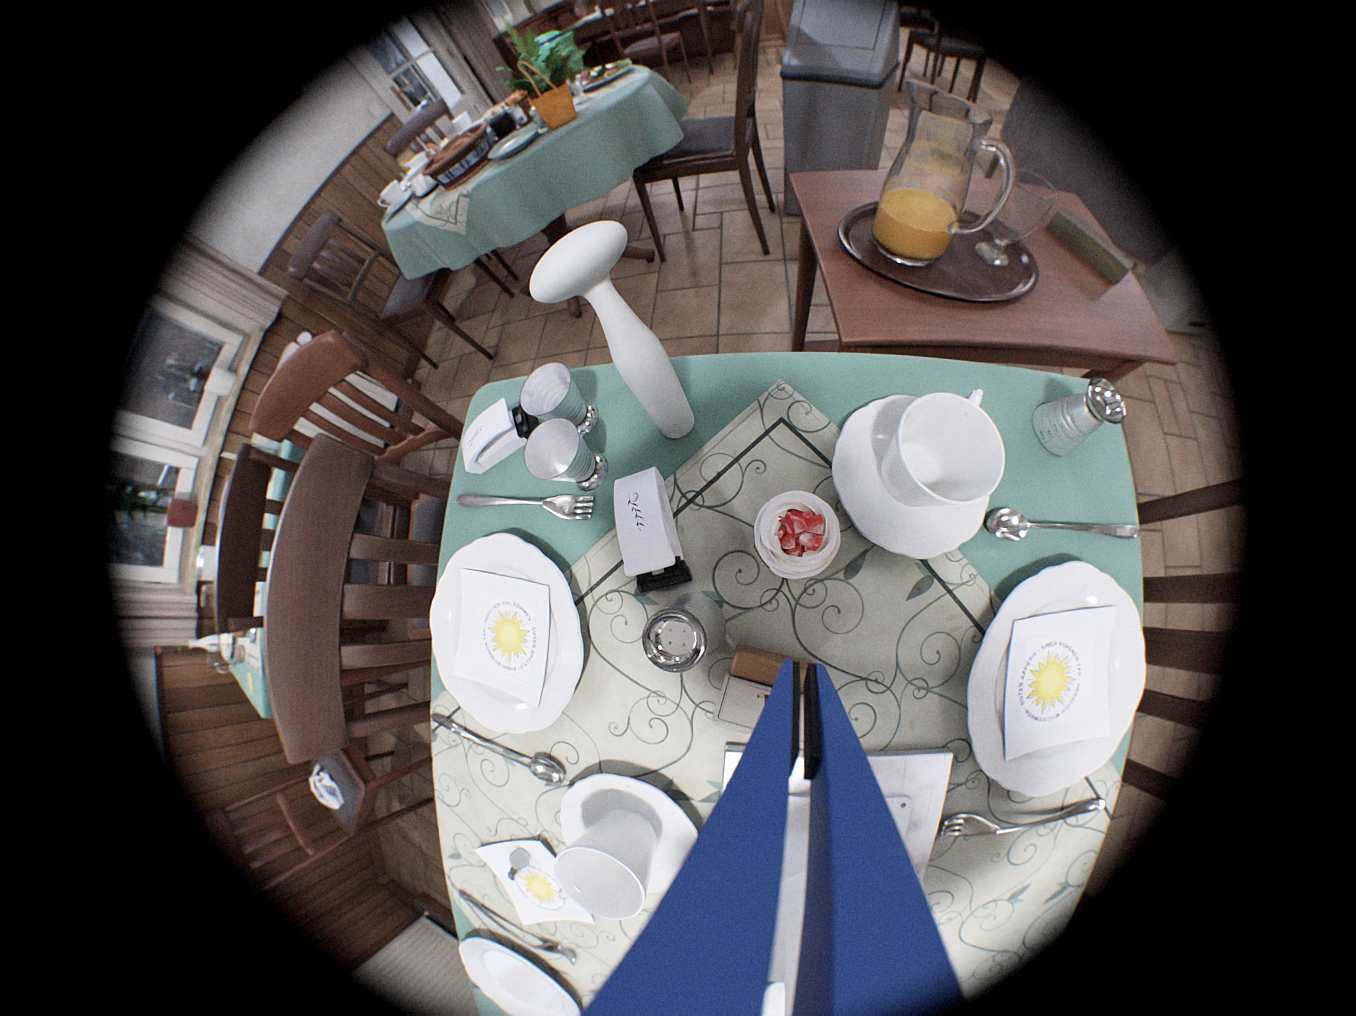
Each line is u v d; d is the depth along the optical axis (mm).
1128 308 236
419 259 824
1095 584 177
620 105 552
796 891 142
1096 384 166
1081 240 249
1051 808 158
